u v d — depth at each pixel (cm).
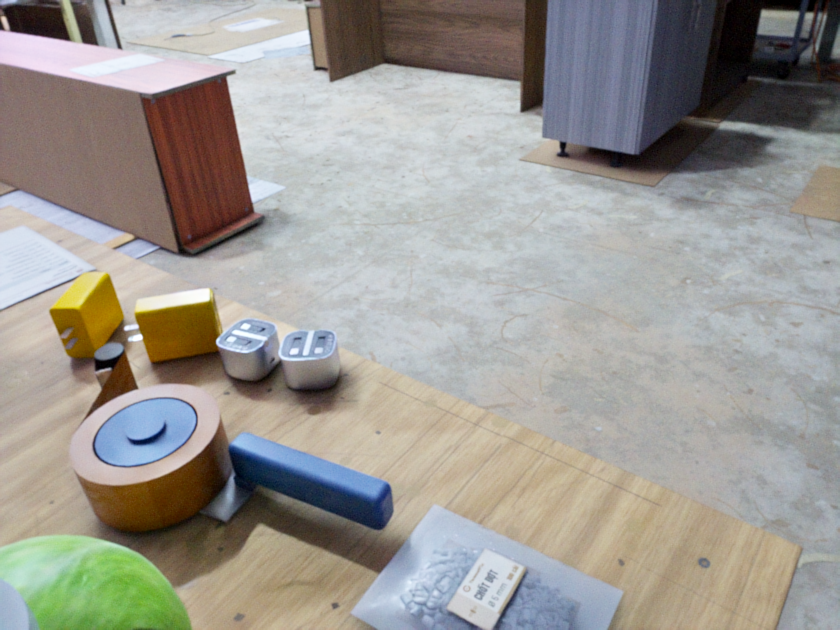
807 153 313.3
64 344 67.4
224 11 733.8
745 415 171.0
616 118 292.3
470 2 435.7
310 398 61.2
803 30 520.0
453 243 256.7
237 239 269.0
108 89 237.2
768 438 163.9
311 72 488.9
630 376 186.0
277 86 461.2
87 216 290.9
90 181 275.2
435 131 366.2
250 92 451.9
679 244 247.1
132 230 272.1
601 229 260.1
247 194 276.8
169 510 48.5
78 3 534.4
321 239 265.2
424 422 57.8
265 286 237.0
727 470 156.1
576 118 303.4
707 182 291.8
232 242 267.0
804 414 170.2
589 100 295.8
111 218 278.4
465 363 194.6
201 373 65.1
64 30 526.5
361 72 481.5
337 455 55.0
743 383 181.2
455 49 458.6
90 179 274.5
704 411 172.9
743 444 162.7
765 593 43.0
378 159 335.2
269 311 223.3
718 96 369.3
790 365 186.5
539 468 52.7
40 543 32.1
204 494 50.1
